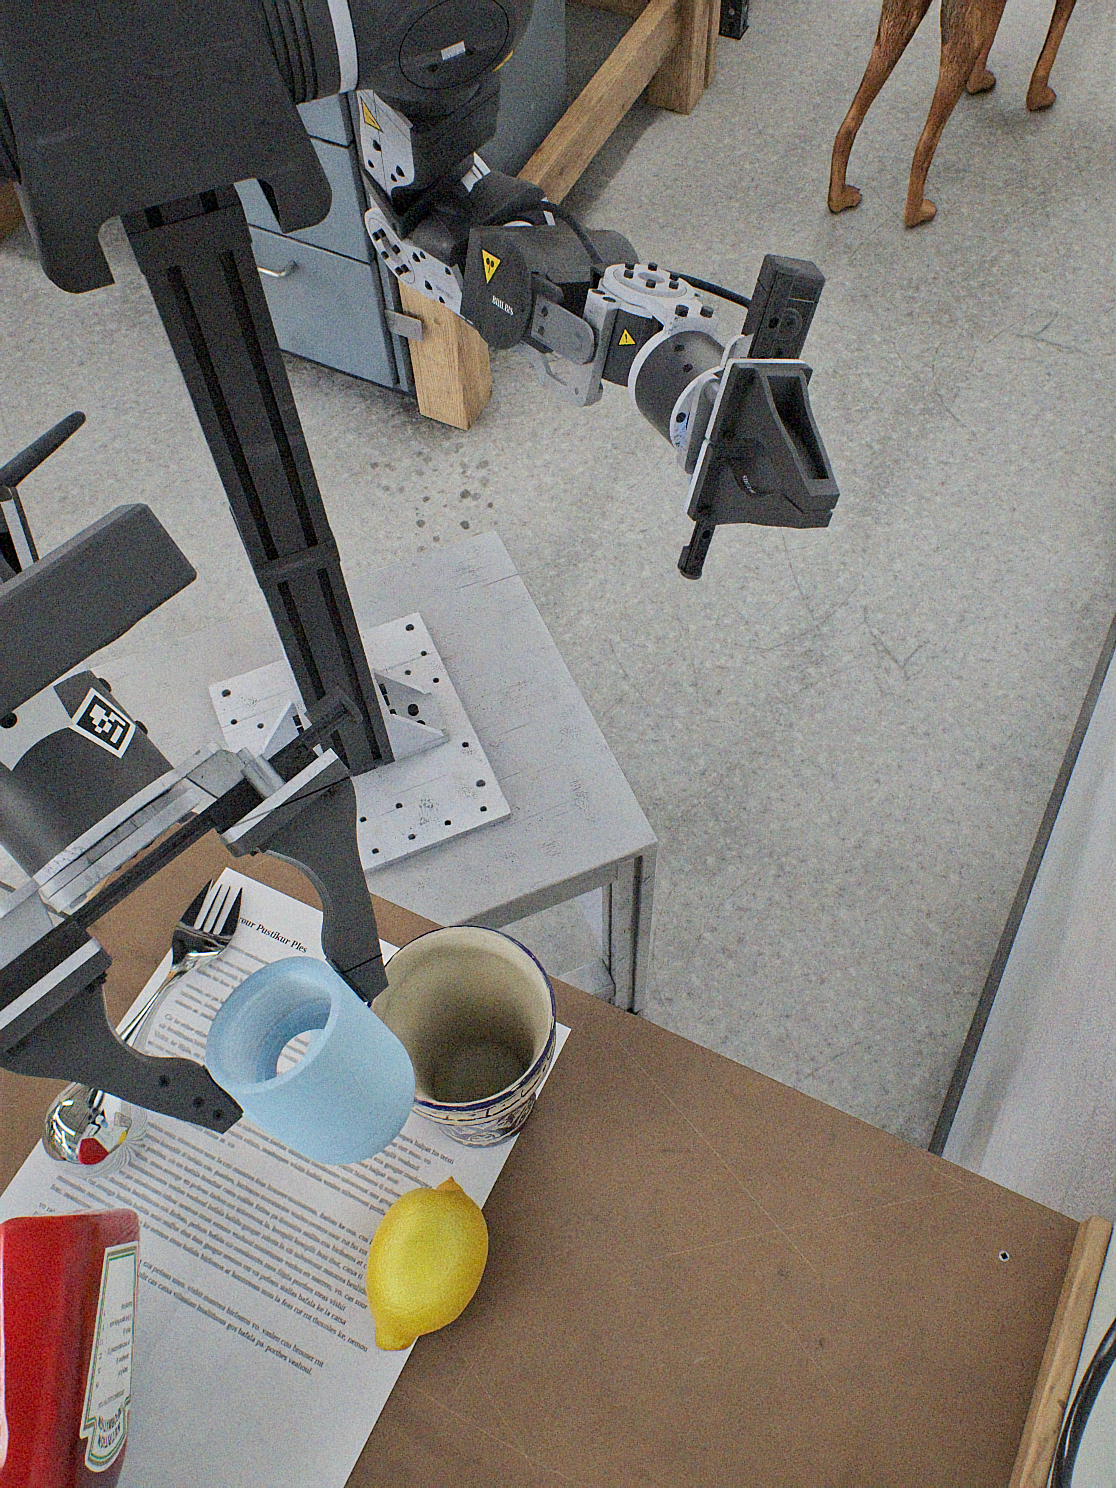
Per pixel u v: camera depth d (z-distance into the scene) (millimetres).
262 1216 623
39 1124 649
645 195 2378
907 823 1719
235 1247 616
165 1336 598
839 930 1646
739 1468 565
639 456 2060
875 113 2476
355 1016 425
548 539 1981
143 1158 638
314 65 650
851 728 1796
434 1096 626
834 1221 615
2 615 352
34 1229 528
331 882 438
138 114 620
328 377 2169
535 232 805
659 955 1636
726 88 2529
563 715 1262
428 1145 637
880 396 2109
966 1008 1590
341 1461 570
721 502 681
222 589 1950
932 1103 1534
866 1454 567
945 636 1869
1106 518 1968
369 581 1352
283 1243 616
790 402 658
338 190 1758
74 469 2080
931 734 1787
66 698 407
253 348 800
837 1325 592
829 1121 638
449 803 1205
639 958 1426
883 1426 572
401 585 1348
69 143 618
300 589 980
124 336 2231
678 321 702
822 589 1917
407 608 1333
